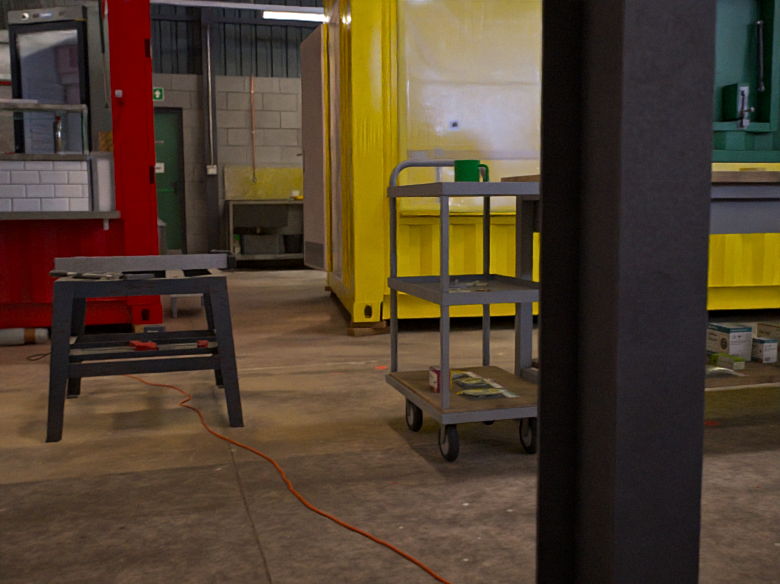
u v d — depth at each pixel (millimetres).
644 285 1159
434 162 2934
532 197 2886
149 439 2830
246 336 5061
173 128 10381
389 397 3421
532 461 2553
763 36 2707
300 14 9262
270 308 6442
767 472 2431
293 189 10702
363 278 5002
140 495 2280
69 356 2849
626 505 1186
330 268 7124
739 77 2718
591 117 1338
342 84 5515
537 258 5186
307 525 2056
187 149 10306
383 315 5088
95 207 5005
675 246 1167
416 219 5011
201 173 10381
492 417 2447
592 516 1382
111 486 2356
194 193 10382
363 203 4956
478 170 2463
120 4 4847
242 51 10587
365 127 4912
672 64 1137
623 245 1144
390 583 1737
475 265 5101
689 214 1168
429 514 2123
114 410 3237
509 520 2078
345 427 2963
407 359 4264
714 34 1151
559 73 1350
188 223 10397
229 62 10555
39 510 2173
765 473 2422
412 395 2673
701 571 1781
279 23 10604
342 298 5868
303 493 2286
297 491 2302
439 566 1817
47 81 5893
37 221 4839
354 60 4863
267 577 1783
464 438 2811
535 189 2414
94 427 2991
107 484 2373
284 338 4972
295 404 3313
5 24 6684
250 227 10616
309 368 4046
